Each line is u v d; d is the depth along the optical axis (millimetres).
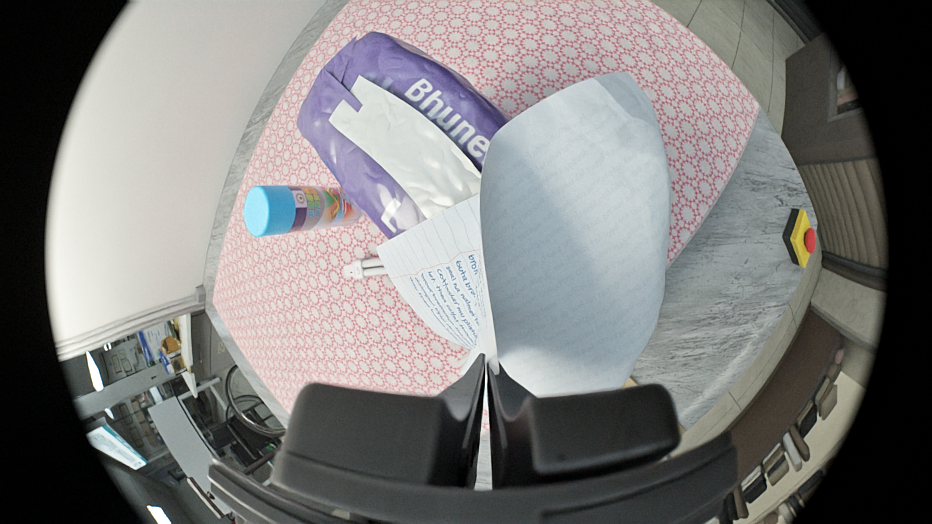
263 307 614
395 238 176
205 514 1438
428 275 173
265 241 579
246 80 469
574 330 141
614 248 131
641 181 130
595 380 139
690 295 354
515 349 160
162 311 549
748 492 354
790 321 810
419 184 161
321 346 564
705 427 1049
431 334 480
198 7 153
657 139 141
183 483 1673
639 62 327
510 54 382
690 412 365
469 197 154
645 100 154
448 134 160
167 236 499
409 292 199
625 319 129
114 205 224
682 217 345
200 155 486
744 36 628
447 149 154
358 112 167
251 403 2205
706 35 785
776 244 285
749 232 308
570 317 142
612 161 132
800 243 221
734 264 324
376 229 484
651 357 382
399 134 160
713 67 279
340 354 550
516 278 151
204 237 653
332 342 552
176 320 825
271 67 504
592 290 136
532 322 152
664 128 335
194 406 2463
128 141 200
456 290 166
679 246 352
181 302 648
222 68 378
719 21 695
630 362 131
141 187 325
